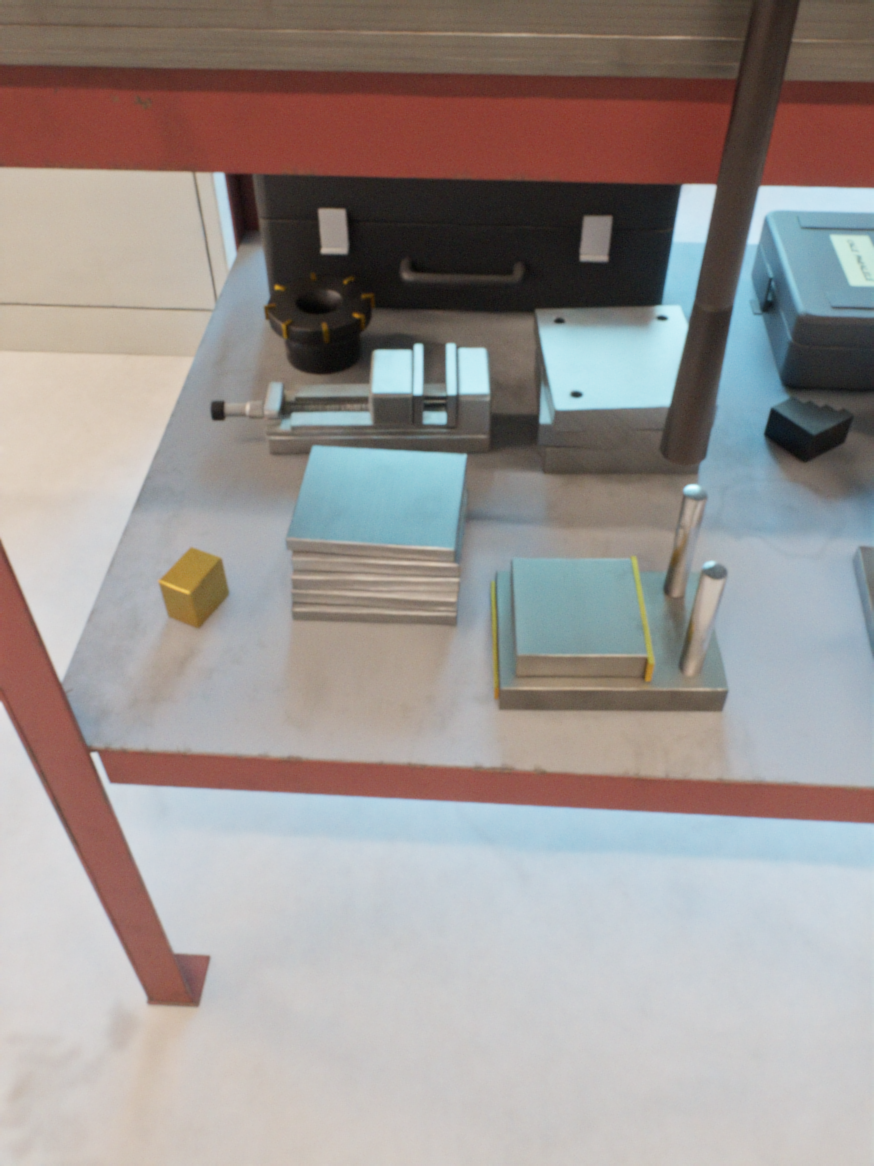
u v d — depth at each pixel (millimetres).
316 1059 926
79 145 392
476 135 379
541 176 389
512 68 357
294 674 720
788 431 879
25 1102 902
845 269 958
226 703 703
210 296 1626
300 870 1056
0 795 1120
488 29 344
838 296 923
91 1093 907
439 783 682
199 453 892
